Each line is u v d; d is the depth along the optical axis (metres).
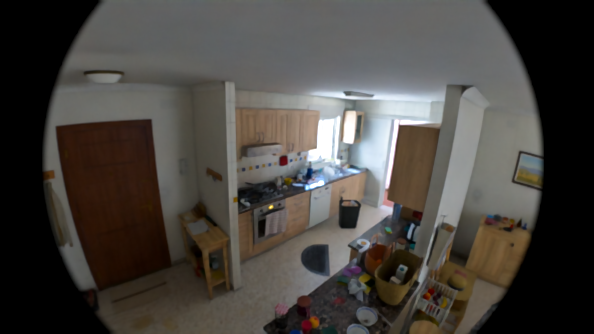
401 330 1.926
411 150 1.664
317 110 3.985
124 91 2.202
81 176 2.061
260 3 0.417
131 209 2.489
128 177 2.406
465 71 0.898
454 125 1.399
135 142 2.389
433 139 1.533
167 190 2.756
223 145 2.242
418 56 0.754
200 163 2.839
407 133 1.668
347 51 0.780
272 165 3.886
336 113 4.815
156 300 2.373
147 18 0.469
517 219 2.662
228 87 2.063
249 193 3.265
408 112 4.370
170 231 2.882
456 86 1.351
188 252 3.021
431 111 3.432
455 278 1.978
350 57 0.874
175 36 0.631
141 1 0.374
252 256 3.310
